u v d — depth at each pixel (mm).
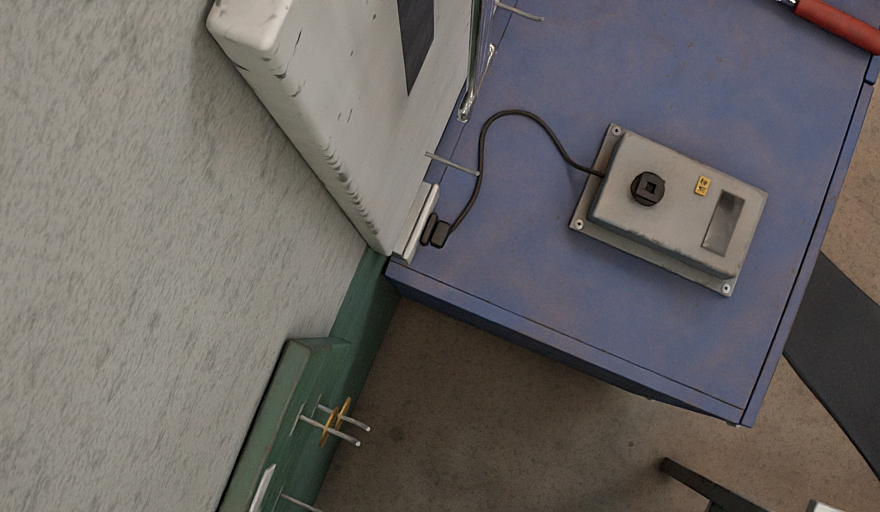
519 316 1359
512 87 1379
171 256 365
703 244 1293
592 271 1363
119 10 232
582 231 1354
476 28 489
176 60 286
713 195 1299
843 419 2213
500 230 1367
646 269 1363
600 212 1297
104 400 350
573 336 1357
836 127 1375
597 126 1375
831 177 1376
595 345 1357
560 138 1374
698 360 1355
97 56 231
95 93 240
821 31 1384
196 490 619
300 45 321
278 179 495
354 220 779
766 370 1356
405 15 501
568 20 1385
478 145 1374
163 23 264
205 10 292
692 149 1373
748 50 1382
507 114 1372
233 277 484
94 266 288
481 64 580
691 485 1934
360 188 615
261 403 755
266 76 325
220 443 641
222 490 732
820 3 1354
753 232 1354
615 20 1385
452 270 1363
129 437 405
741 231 1296
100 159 260
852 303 2230
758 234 1366
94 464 368
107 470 390
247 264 504
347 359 1437
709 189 1299
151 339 382
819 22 1360
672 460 2148
